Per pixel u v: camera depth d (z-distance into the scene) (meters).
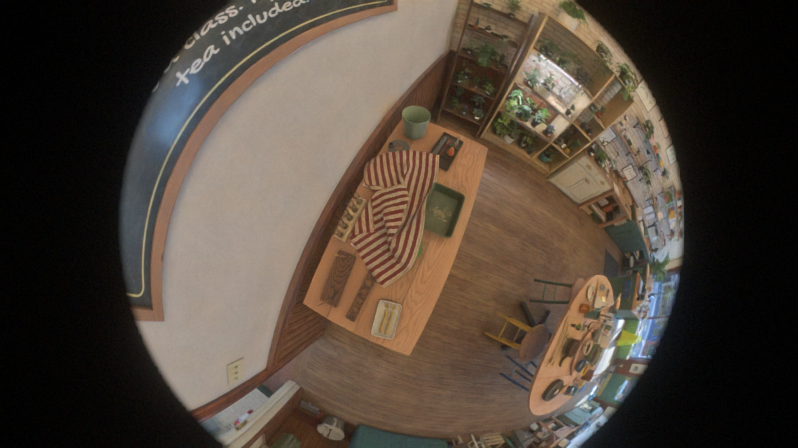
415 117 0.855
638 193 0.791
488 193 1.791
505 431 0.952
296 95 0.313
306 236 0.693
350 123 0.626
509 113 1.427
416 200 0.805
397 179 0.818
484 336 1.437
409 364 1.368
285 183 0.450
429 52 0.885
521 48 0.790
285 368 1.263
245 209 0.330
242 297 0.378
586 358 0.478
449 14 0.657
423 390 1.284
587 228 1.743
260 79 0.189
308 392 1.200
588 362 0.437
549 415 0.891
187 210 0.154
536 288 1.550
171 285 0.108
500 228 1.702
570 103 0.934
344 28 0.259
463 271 1.595
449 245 0.765
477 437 0.980
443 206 0.805
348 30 0.277
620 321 1.237
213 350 0.212
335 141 0.599
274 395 0.834
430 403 1.231
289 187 0.476
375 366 1.354
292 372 1.259
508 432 0.930
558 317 1.447
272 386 1.151
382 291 0.714
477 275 1.587
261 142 0.296
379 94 0.696
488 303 1.521
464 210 0.805
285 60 0.207
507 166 1.891
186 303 0.149
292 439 0.489
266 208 0.409
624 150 0.702
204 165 0.169
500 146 1.945
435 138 0.900
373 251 0.748
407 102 1.044
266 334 0.540
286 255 0.588
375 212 0.787
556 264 1.613
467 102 1.827
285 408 0.793
